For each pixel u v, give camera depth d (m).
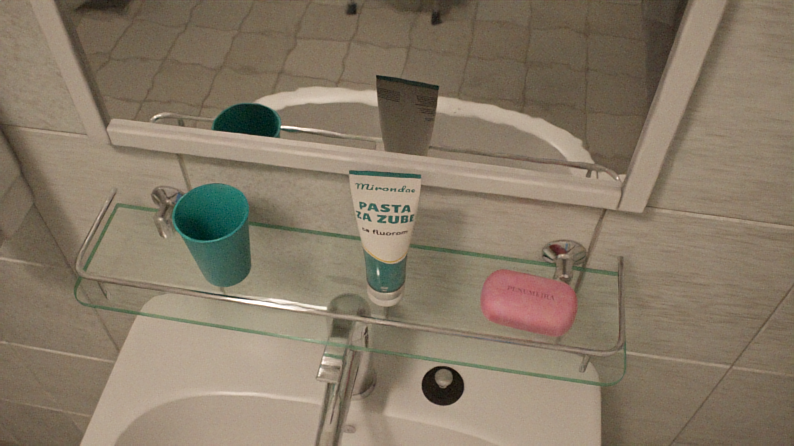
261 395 0.829
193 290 0.658
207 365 0.848
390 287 0.664
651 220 0.663
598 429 0.802
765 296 0.720
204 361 0.852
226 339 0.870
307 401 0.825
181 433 0.871
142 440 0.833
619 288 0.661
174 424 0.855
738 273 0.700
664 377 0.873
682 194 0.630
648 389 0.902
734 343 0.793
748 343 0.793
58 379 1.209
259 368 0.847
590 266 0.730
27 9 0.590
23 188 0.770
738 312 0.748
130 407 0.815
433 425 0.811
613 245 0.699
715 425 0.948
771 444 0.965
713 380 0.861
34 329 1.071
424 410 0.816
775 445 0.965
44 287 0.962
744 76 0.526
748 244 0.665
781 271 0.687
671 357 0.841
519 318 0.653
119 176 0.745
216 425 0.877
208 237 0.709
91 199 0.786
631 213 0.660
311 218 0.746
